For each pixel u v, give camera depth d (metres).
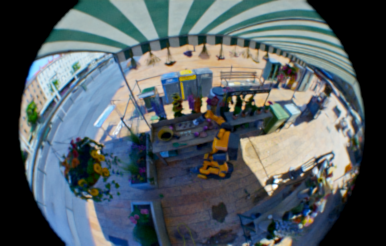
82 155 0.390
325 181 0.694
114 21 0.239
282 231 0.371
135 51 0.951
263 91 1.742
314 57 0.562
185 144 1.657
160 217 1.393
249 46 1.133
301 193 0.815
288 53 1.124
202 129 1.843
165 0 0.208
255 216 1.281
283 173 1.842
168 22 0.499
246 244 0.986
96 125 1.966
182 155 2.147
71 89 0.313
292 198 0.895
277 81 3.944
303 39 0.299
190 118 1.945
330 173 0.653
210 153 1.691
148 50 0.997
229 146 1.097
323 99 1.802
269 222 0.658
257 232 0.734
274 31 0.476
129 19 0.291
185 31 0.811
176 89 3.138
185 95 3.398
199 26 0.678
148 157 1.909
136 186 1.557
